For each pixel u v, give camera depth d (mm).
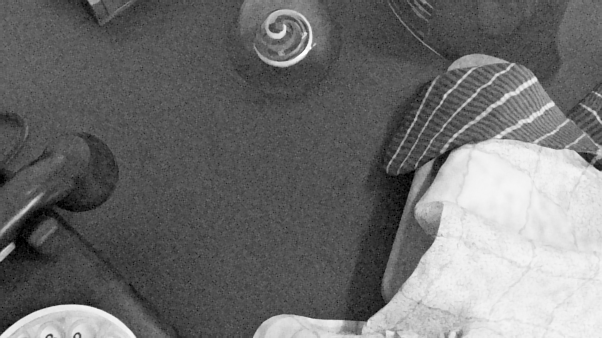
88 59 687
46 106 677
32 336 560
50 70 685
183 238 650
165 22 695
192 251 648
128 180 662
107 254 647
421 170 615
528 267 567
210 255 647
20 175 544
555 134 617
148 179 662
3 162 662
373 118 673
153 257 647
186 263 645
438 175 596
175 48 689
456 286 566
